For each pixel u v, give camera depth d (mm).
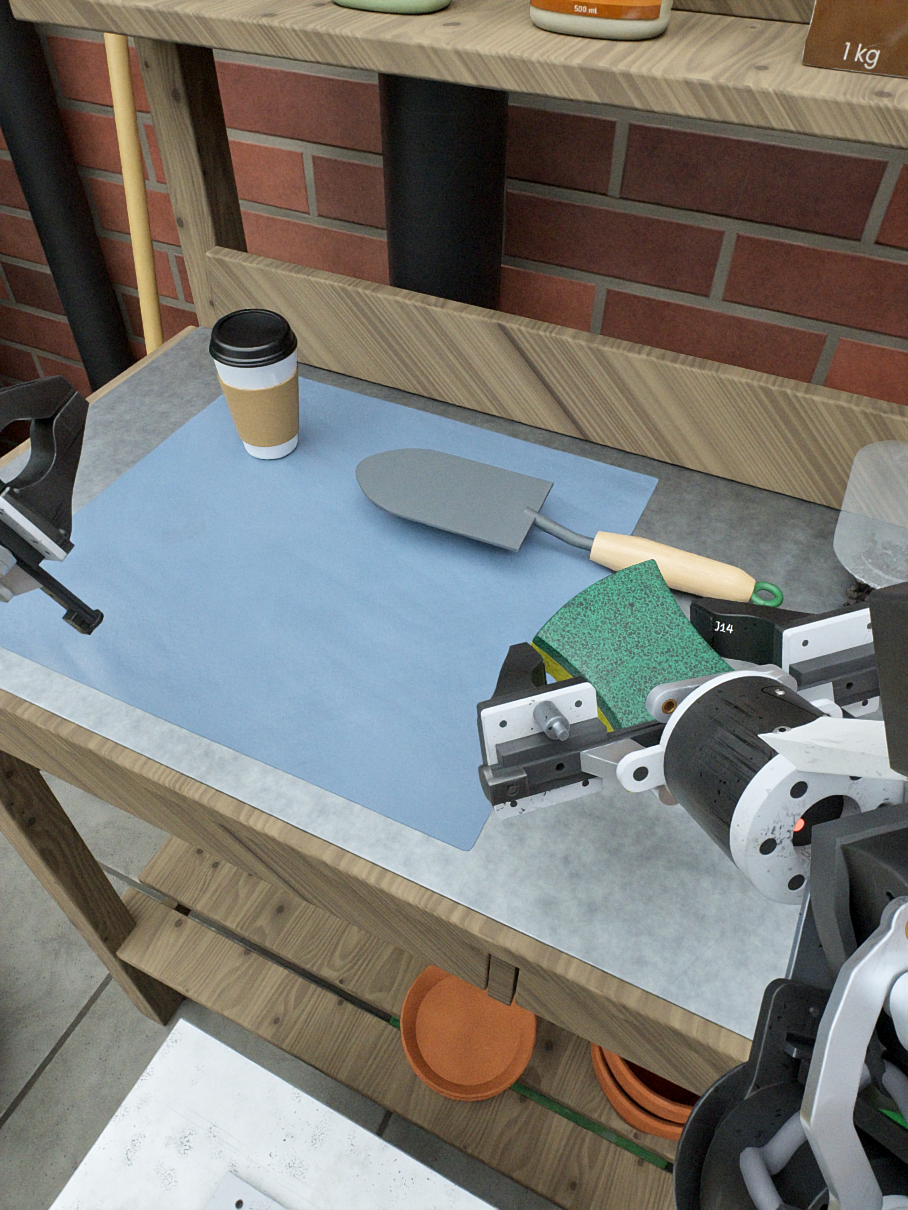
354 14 525
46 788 813
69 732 518
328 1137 704
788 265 758
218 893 1073
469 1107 908
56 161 977
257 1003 981
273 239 988
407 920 514
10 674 546
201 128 724
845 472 637
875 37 426
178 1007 1224
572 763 305
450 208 734
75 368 1314
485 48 472
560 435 730
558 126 767
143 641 565
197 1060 744
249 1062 743
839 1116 177
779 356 815
